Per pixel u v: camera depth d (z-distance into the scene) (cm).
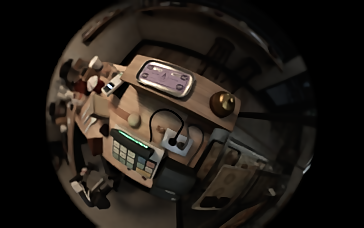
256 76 98.5
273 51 29.3
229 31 55.4
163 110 39.3
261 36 31.7
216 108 21.9
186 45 117.8
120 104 38.0
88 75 26.2
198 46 110.4
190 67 137.1
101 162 42.2
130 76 23.7
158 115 39.0
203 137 38.9
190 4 28.3
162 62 23.4
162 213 72.8
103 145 36.1
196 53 128.5
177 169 29.6
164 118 39.1
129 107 38.3
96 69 32.4
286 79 46.7
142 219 46.9
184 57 137.6
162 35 104.6
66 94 22.5
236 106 25.3
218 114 23.6
